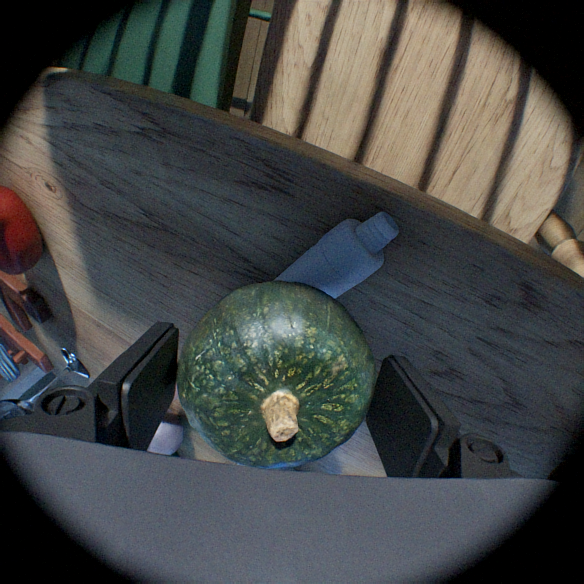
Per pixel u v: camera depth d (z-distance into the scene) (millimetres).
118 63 427
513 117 278
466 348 143
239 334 84
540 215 319
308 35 314
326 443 92
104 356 380
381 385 103
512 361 136
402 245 128
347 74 324
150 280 226
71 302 326
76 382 564
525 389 141
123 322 290
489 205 340
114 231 210
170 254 197
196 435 400
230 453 90
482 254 115
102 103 149
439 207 123
